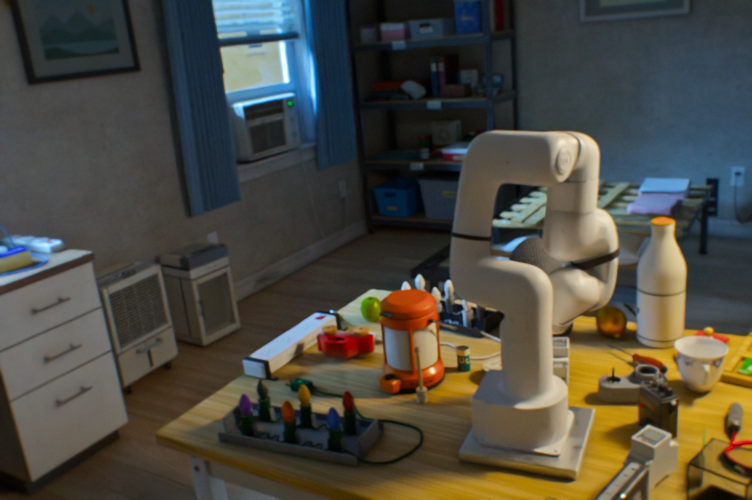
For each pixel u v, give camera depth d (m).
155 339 3.108
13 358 2.239
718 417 1.169
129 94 3.260
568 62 4.450
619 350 1.401
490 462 1.095
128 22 3.198
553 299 1.147
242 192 3.961
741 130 4.074
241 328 3.616
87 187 3.110
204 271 3.359
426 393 1.293
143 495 2.338
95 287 2.478
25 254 2.355
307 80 4.383
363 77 4.911
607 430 1.162
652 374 1.229
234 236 3.934
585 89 4.448
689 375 1.236
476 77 4.637
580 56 4.402
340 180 4.773
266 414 1.267
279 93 4.299
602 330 1.466
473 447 1.121
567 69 4.466
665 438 1.008
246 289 4.033
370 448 1.167
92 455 2.594
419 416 1.254
